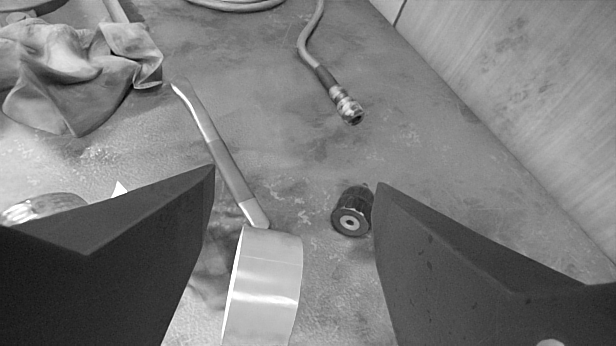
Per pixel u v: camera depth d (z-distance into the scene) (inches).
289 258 12.51
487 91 23.88
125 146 17.91
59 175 16.45
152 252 2.80
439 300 2.86
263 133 20.13
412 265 3.27
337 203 17.34
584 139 20.20
